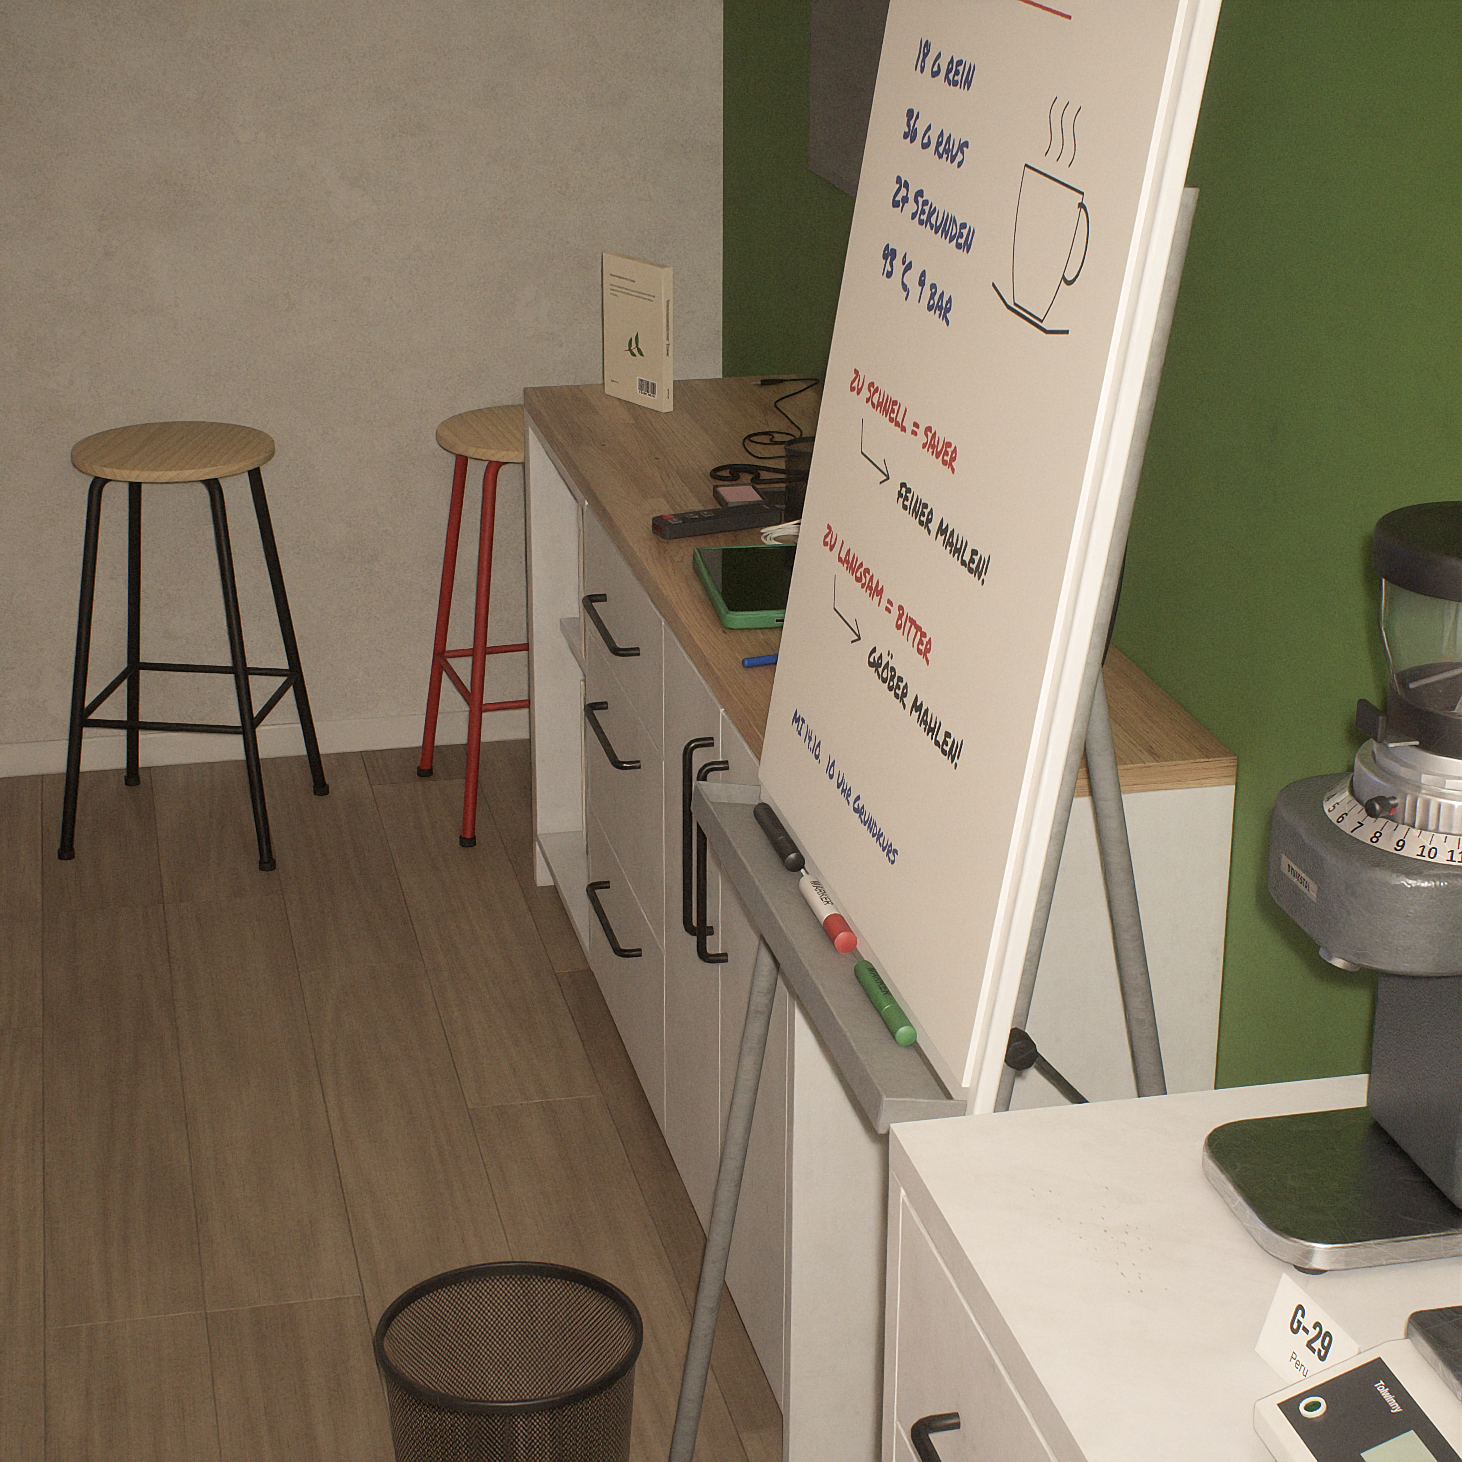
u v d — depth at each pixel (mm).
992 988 2115
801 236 4425
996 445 2177
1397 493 2460
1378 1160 1813
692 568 3440
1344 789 1735
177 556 4946
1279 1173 1797
